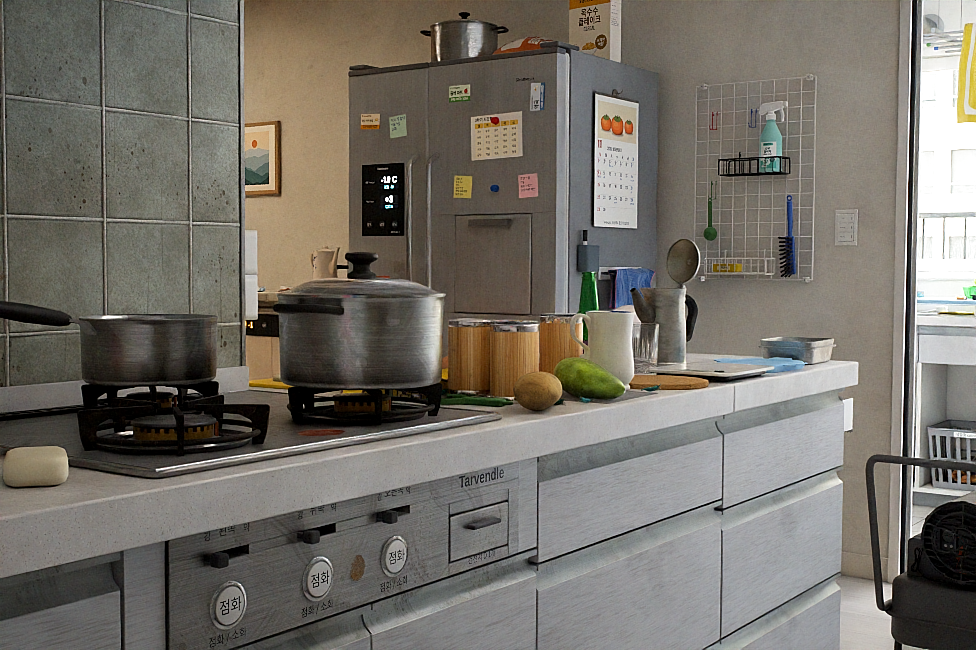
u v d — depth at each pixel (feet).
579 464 5.941
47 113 5.641
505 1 16.426
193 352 5.210
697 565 6.958
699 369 7.426
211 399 4.754
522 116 13.394
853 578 13.836
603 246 14.015
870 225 13.676
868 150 13.656
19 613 3.457
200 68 6.362
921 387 17.863
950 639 10.063
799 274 14.179
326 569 4.427
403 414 5.111
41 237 5.638
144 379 5.107
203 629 3.983
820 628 8.581
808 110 14.041
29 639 3.478
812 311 14.105
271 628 4.231
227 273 6.559
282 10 18.846
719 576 7.202
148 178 6.116
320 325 5.014
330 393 6.525
